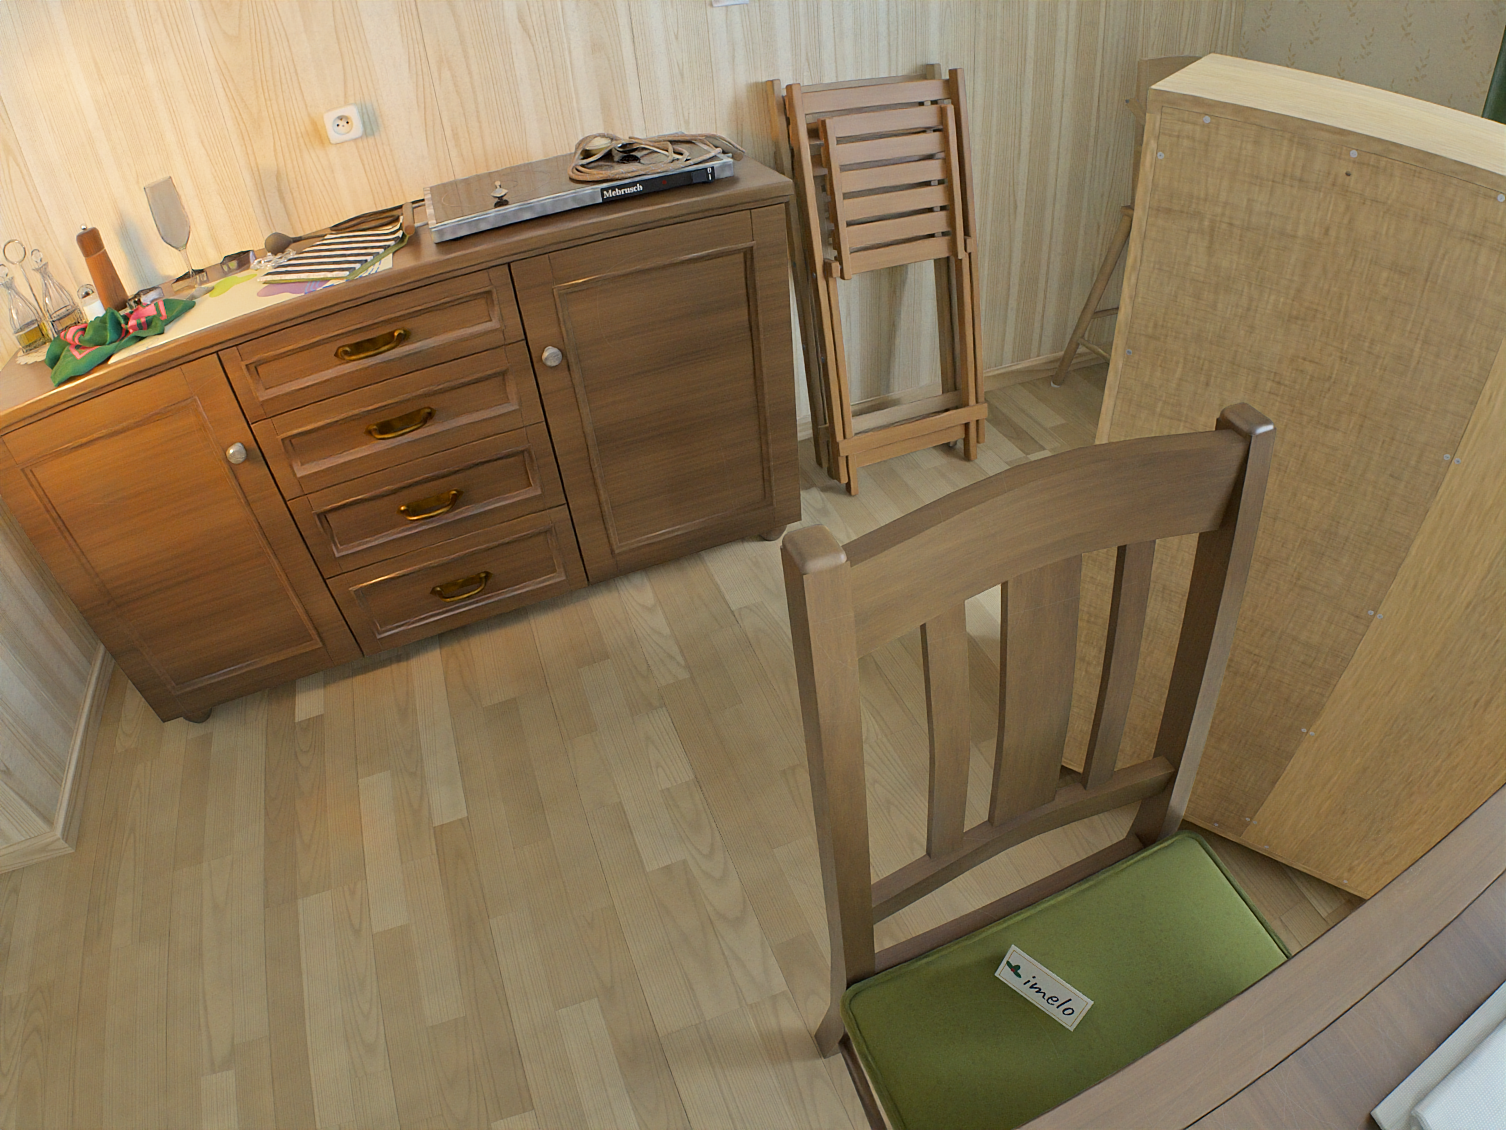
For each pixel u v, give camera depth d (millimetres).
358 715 1652
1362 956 430
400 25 1312
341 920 1305
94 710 1664
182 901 1330
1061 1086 642
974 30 1700
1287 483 842
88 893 1336
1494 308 597
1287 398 789
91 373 1097
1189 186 726
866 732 1538
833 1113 1045
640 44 1499
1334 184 636
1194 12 1825
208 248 1418
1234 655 1017
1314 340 735
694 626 1775
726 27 1533
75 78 1113
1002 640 631
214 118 1276
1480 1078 325
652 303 1441
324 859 1398
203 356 1179
